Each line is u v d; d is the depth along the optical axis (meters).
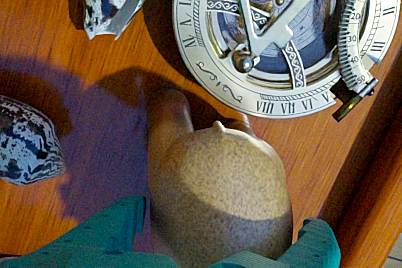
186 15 0.226
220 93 0.238
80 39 0.246
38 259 0.164
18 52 0.246
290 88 0.241
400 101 0.267
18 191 0.268
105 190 0.271
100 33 0.241
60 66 0.250
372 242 0.265
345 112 0.241
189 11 0.225
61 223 0.275
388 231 0.264
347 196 0.282
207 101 0.260
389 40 0.236
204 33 0.229
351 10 0.225
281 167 0.219
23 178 0.235
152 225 0.212
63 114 0.257
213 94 0.238
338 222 0.287
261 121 0.265
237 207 0.197
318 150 0.273
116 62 0.251
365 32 0.234
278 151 0.271
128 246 0.208
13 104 0.238
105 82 0.253
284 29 0.226
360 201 0.270
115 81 0.254
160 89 0.256
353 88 0.237
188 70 0.255
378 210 0.261
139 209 0.215
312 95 0.241
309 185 0.278
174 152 0.210
